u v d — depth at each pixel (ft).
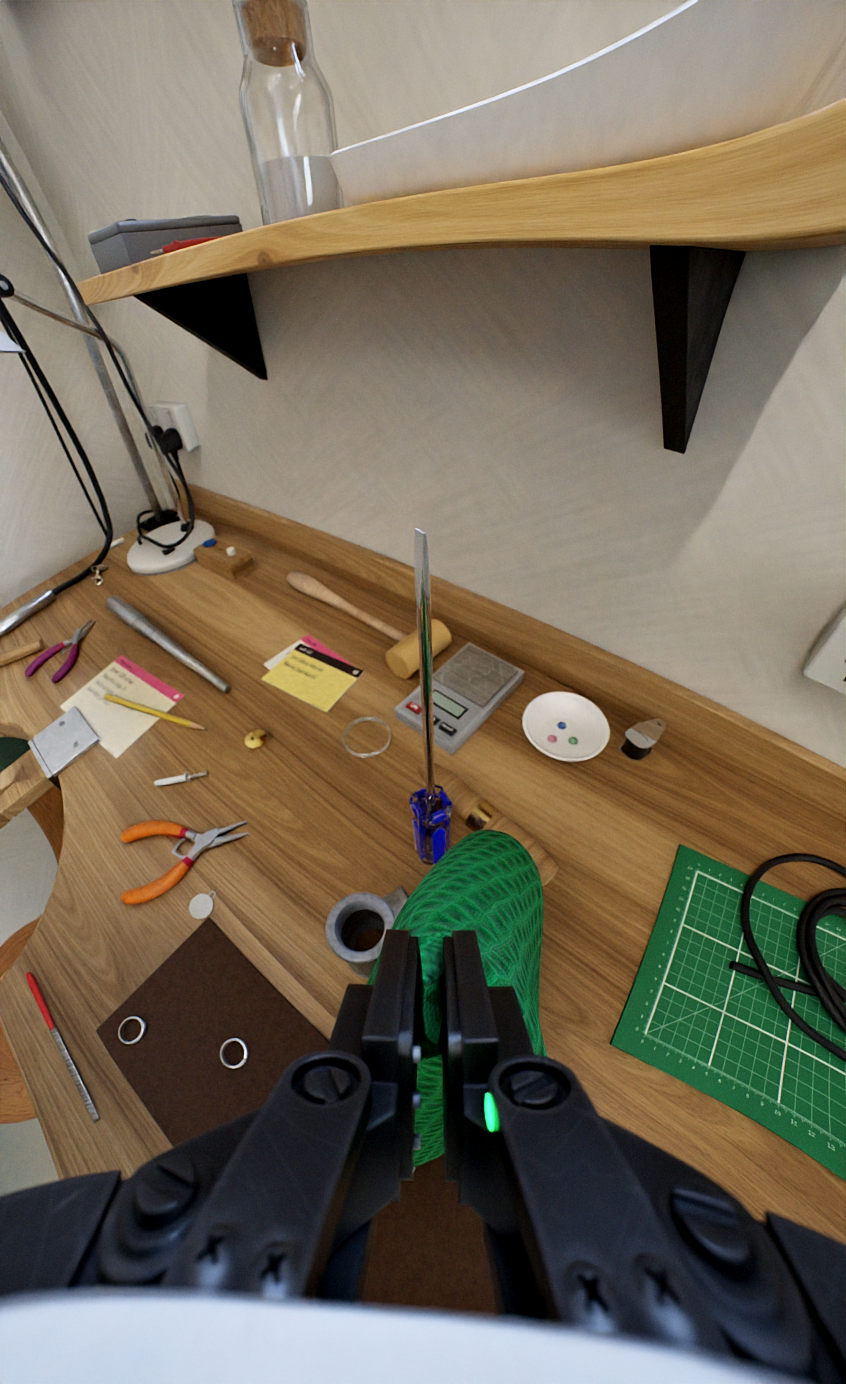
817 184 0.320
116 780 1.460
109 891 1.204
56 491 2.432
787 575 0.950
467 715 1.490
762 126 0.352
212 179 1.175
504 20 0.660
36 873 3.457
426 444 1.407
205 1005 0.997
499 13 0.659
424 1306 0.637
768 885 1.092
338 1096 0.167
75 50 1.219
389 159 0.517
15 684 1.820
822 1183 0.708
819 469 0.777
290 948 1.100
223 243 0.741
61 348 2.062
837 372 0.667
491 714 1.560
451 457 1.381
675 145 0.375
